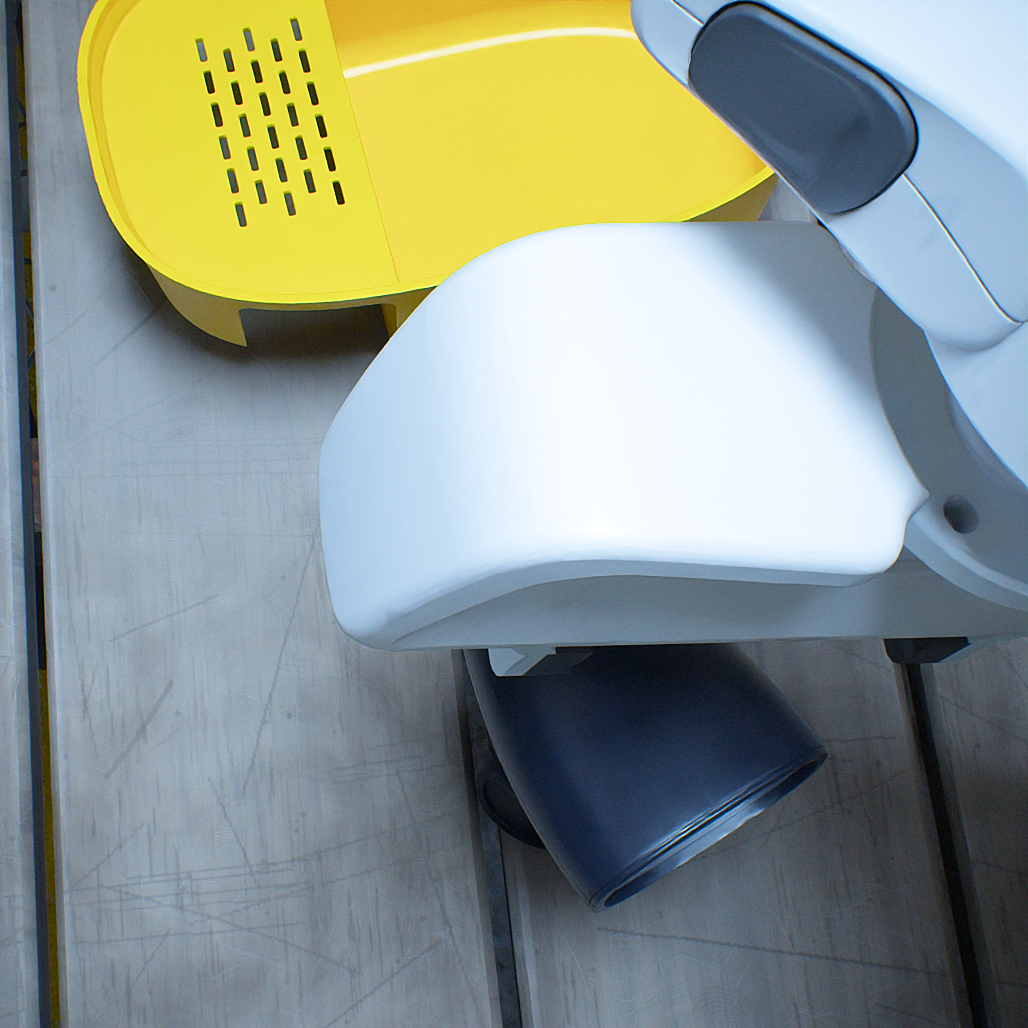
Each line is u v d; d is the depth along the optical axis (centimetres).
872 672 57.2
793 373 28.5
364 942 54.9
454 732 56.8
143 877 55.6
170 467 59.7
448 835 55.8
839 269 29.6
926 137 23.9
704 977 54.3
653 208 62.1
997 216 23.5
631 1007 54.1
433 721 56.9
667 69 26.0
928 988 54.1
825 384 28.7
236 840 55.9
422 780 56.4
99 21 56.0
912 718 117.9
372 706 57.1
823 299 29.3
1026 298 23.7
